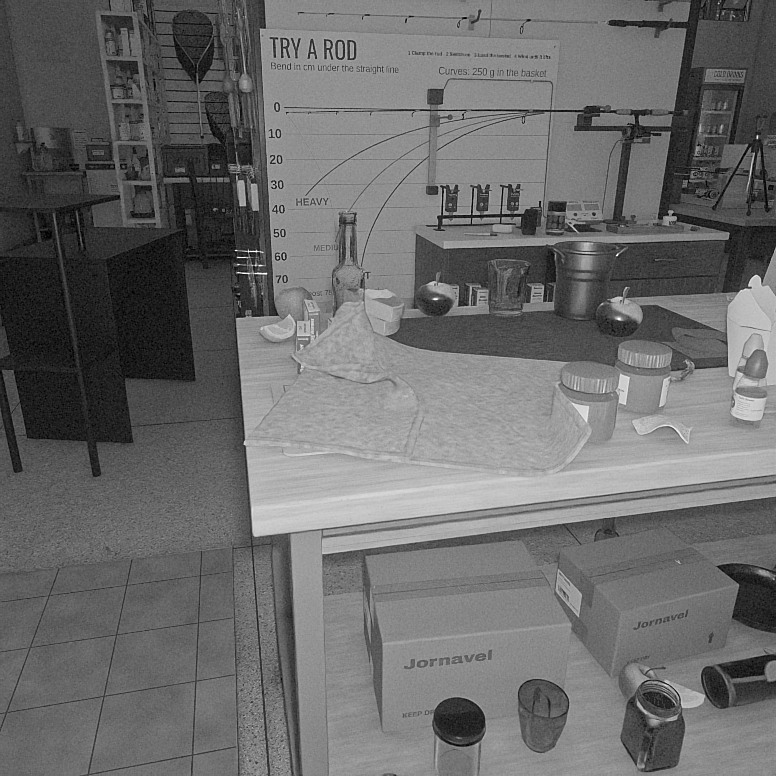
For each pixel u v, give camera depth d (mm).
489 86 2860
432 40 2744
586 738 1193
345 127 2786
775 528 2186
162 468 2528
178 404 3106
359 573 1945
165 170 6104
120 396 2635
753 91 8846
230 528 2156
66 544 2068
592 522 2208
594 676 1327
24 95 7090
